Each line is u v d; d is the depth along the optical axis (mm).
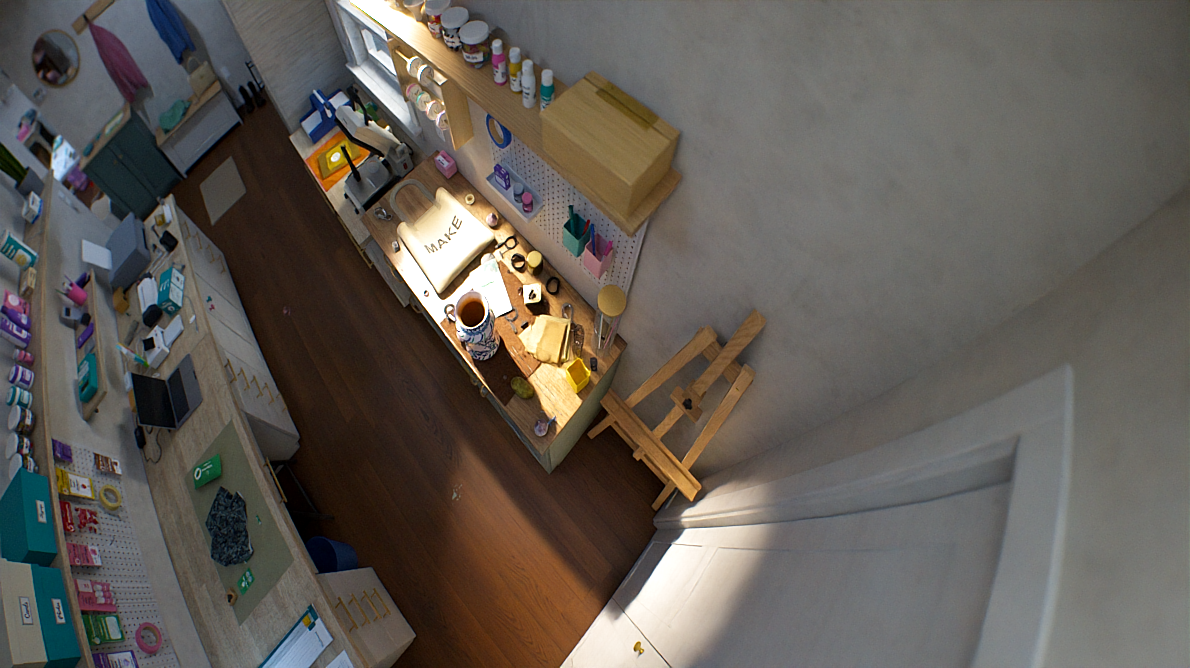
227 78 3292
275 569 1349
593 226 1200
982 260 436
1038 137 298
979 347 479
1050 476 243
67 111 2002
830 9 439
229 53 3170
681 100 746
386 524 2136
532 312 1664
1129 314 210
